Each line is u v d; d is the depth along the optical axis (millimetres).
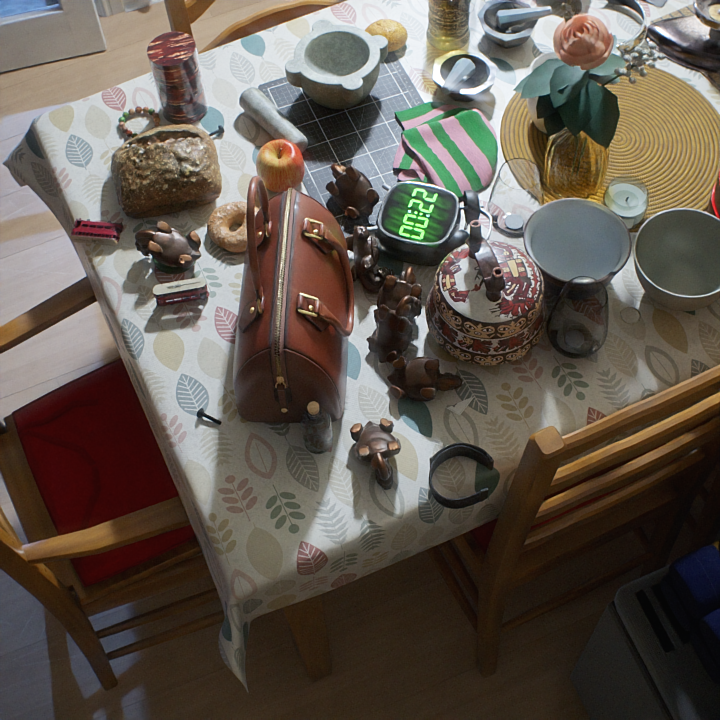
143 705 2082
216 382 1538
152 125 1790
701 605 1460
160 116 1799
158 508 1590
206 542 1480
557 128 1493
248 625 1511
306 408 1446
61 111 1814
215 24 3021
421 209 1608
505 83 1805
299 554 1396
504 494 1508
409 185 1632
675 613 1550
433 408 1504
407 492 1442
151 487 1788
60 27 2876
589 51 1394
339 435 1490
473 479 1453
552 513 1485
